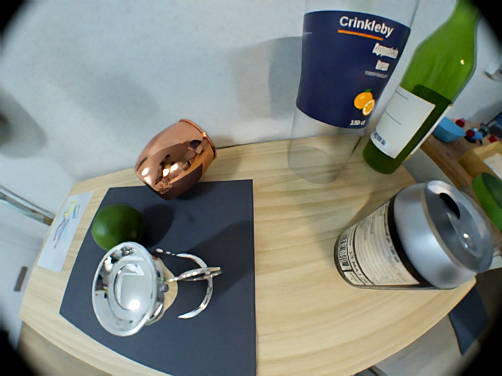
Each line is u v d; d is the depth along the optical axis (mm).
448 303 63
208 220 169
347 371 61
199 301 101
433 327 336
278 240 150
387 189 170
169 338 90
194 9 98
